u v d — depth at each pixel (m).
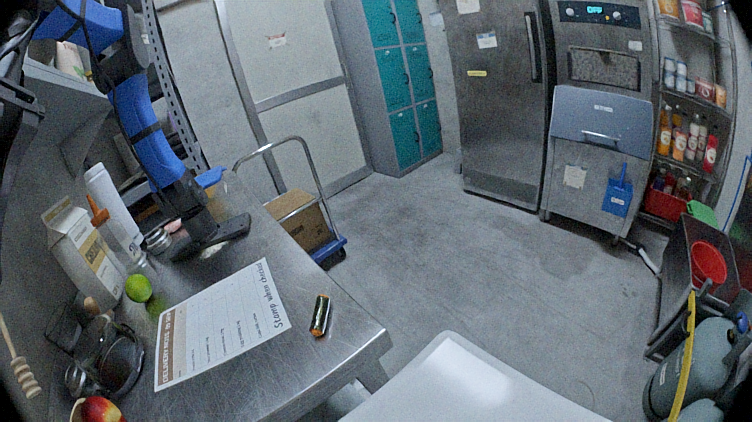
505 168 1.503
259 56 1.563
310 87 1.907
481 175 1.692
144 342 0.228
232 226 0.443
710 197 0.511
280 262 0.336
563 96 1.002
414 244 1.559
